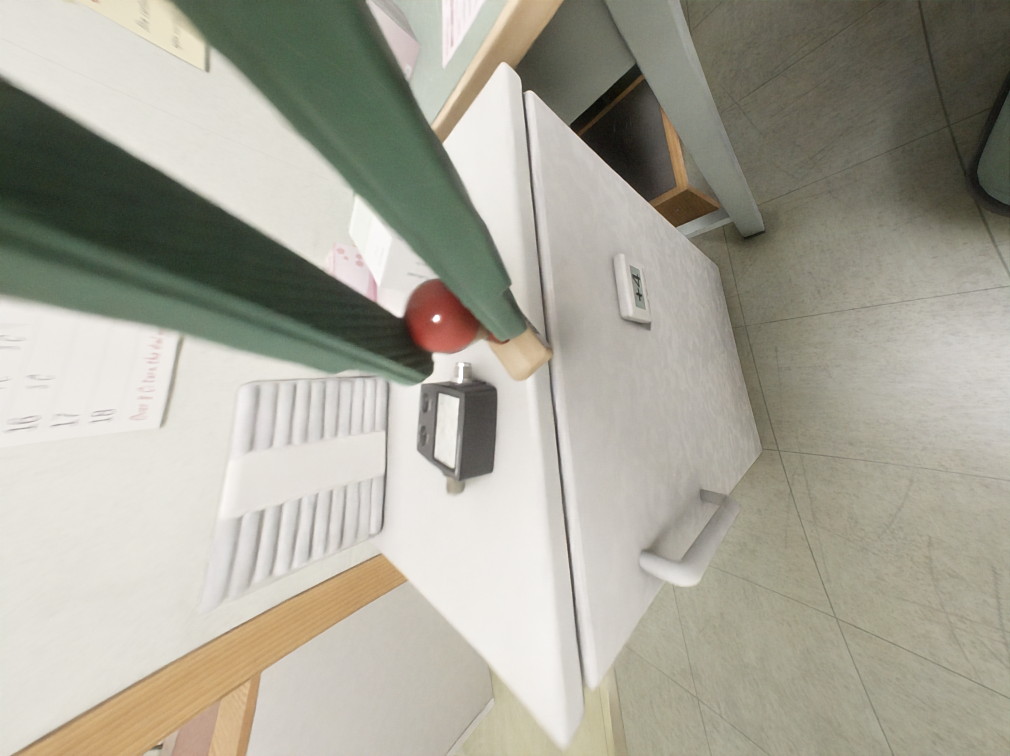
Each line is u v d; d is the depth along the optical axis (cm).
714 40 87.5
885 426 60.7
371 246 28.8
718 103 84.8
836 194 67.3
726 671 76.3
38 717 35.0
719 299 70.1
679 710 83.2
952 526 56.5
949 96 60.5
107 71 45.1
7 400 35.6
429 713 118.8
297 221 54.9
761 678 72.1
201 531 41.4
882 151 64.1
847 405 63.7
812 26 73.8
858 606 62.8
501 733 128.2
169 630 39.3
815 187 69.6
